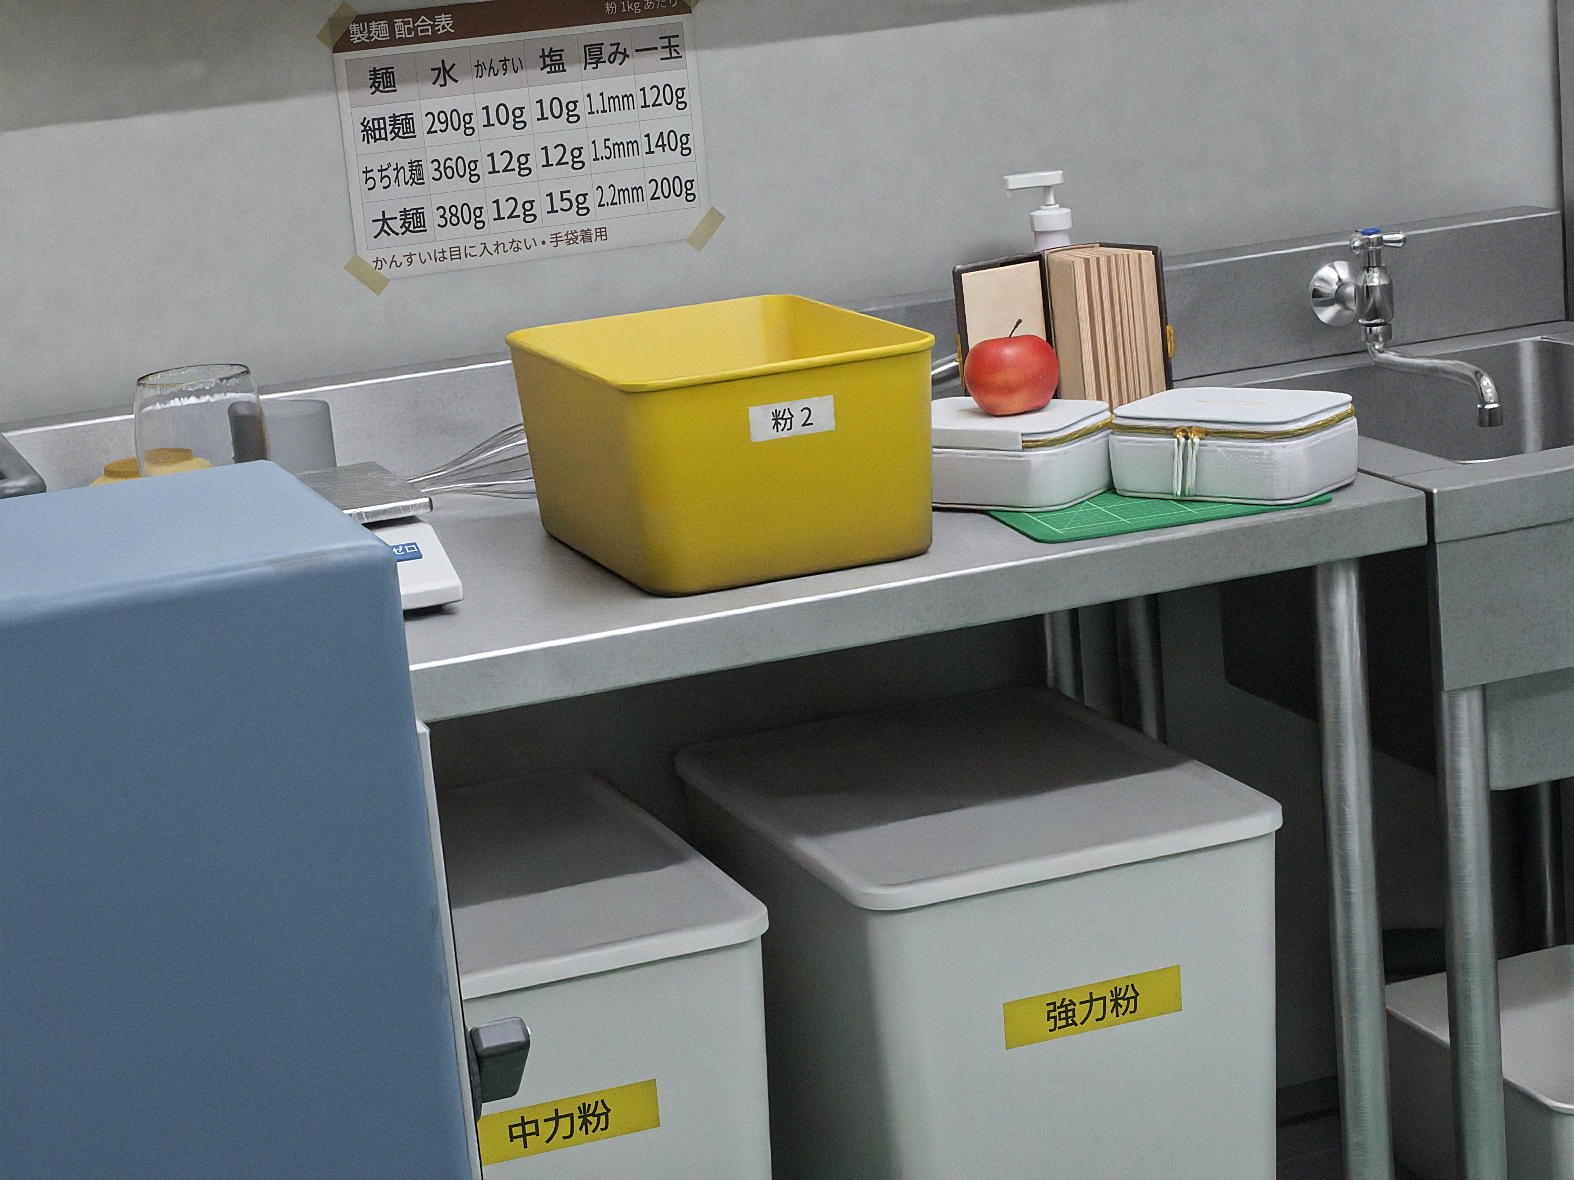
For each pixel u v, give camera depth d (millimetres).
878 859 2398
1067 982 2385
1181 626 2988
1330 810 2421
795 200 2789
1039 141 2855
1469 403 2911
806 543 2252
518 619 2216
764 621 2194
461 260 2699
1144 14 2867
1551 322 2990
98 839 938
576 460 2342
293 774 954
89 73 2573
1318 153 2949
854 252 2816
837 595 2209
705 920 2300
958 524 2381
